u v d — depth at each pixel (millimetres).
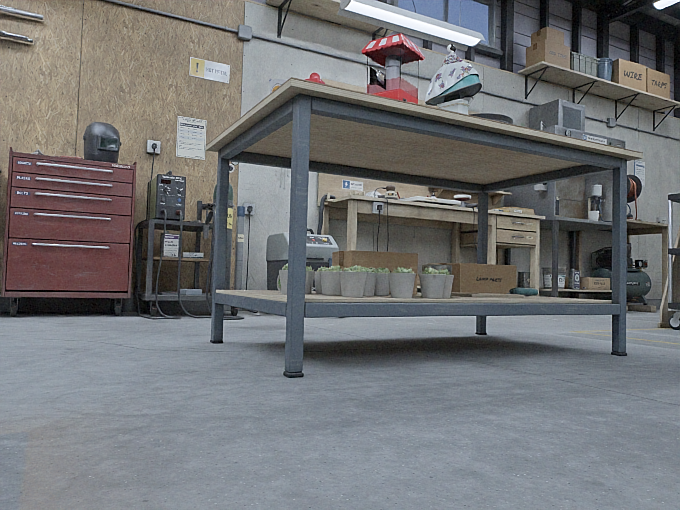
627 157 2158
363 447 882
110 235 3290
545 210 5023
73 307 3637
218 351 1940
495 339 2612
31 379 1353
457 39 4516
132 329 2606
